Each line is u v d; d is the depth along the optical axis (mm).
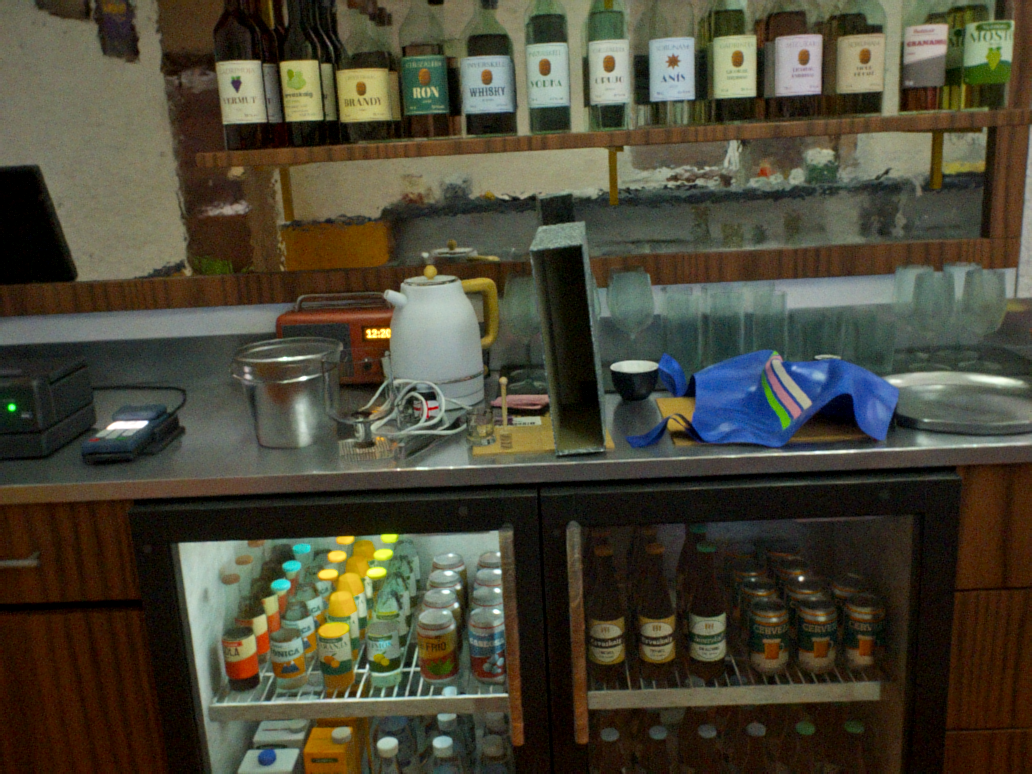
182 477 1490
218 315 2055
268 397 1572
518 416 1699
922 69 1714
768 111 1846
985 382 1737
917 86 1724
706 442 1506
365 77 1730
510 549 1411
